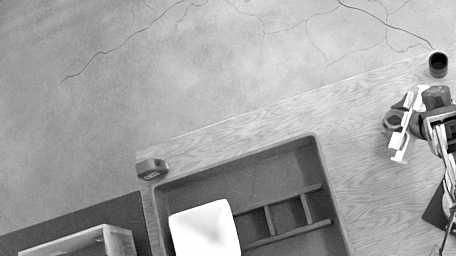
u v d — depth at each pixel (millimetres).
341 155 1227
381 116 1260
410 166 1217
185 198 1184
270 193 1191
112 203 1469
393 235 1160
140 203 1474
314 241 1152
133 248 1407
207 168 1163
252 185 1198
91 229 1274
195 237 1122
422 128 1129
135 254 1400
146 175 1158
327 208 1180
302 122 1256
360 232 1162
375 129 1249
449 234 1159
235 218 1169
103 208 1462
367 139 1240
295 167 1214
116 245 1315
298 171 1211
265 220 1168
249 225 1163
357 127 1251
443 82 1290
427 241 1155
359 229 1165
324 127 1251
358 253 1145
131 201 1474
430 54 1317
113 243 1303
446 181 967
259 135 1244
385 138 1241
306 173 1209
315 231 1160
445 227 1147
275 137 1242
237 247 1088
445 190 1077
